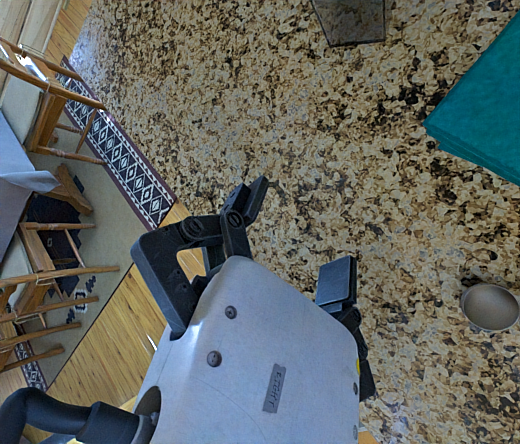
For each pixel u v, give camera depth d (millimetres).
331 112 299
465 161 243
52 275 1544
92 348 2095
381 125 275
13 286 1411
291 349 112
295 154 320
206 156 383
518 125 219
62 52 2243
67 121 2210
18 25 2159
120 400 1936
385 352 275
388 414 275
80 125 2122
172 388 87
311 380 111
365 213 283
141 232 1792
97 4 501
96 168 2026
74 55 539
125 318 1897
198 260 1568
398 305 269
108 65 488
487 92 228
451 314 249
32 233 1655
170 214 1671
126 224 1865
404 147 265
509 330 230
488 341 236
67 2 2172
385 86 273
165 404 85
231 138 362
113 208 1933
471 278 241
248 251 134
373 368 281
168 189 1667
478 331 240
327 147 302
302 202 316
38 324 2489
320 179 306
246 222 145
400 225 268
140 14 445
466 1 242
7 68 1252
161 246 112
